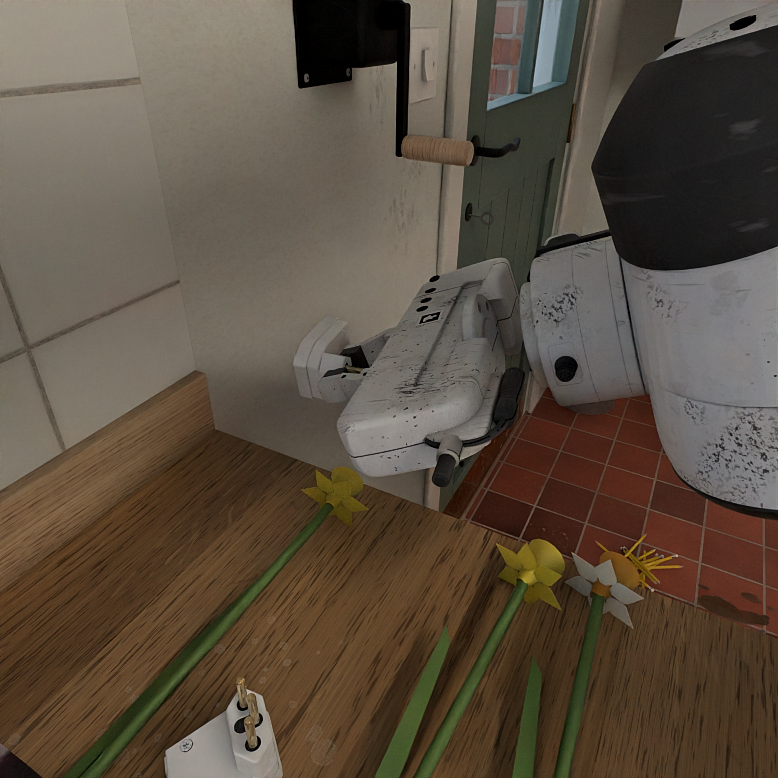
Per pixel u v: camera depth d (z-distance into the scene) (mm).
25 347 409
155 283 493
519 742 333
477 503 1817
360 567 450
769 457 208
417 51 779
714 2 1553
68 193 408
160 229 484
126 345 483
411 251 943
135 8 426
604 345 299
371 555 460
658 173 179
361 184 757
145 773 329
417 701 348
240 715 321
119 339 476
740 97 164
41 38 368
